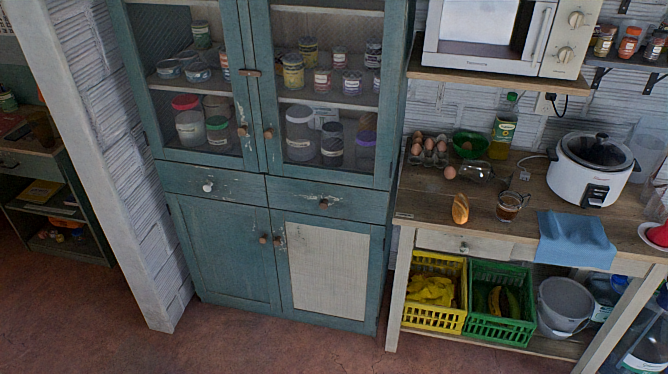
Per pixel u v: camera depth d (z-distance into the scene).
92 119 1.396
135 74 1.416
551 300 1.836
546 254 1.394
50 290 2.272
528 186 1.579
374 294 1.830
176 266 2.043
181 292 2.127
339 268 1.788
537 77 1.259
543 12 1.118
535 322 1.783
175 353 1.994
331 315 2.002
